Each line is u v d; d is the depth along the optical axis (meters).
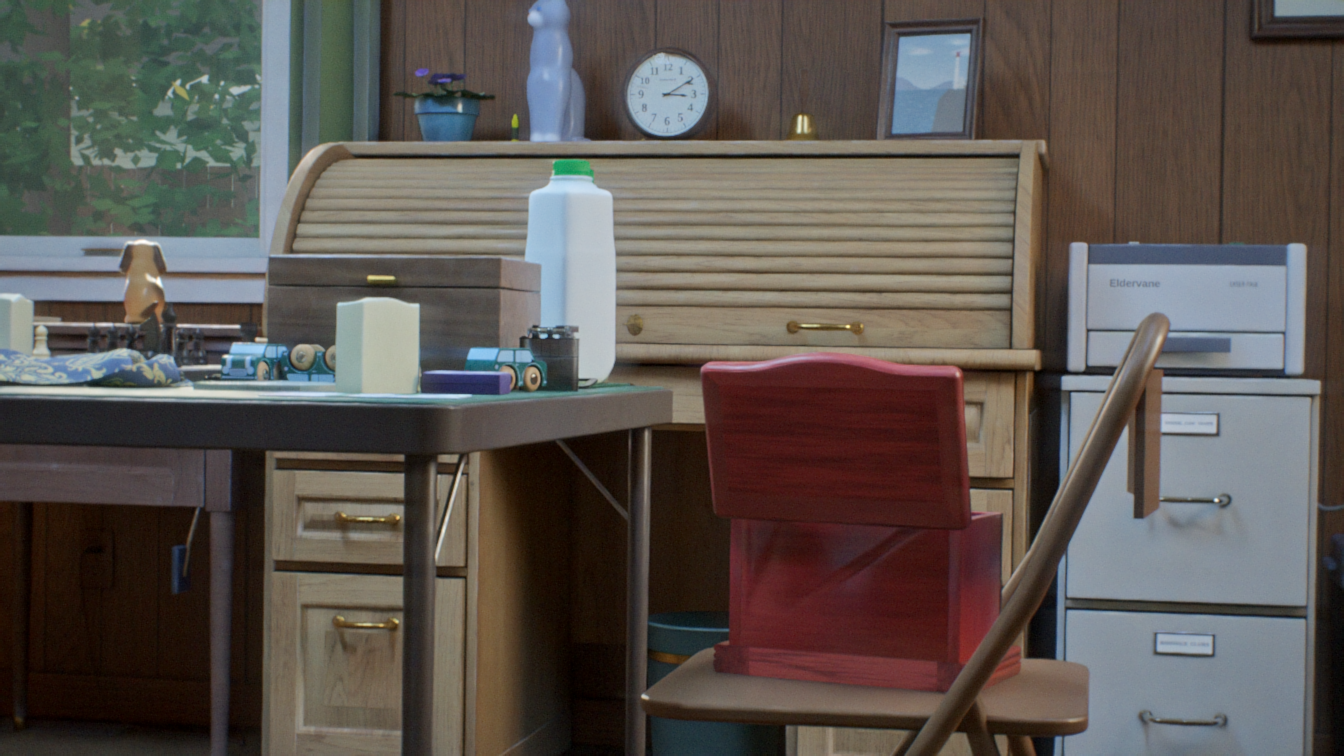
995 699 1.842
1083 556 3.262
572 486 4.030
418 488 1.597
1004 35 3.898
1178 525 3.234
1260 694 3.214
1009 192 3.368
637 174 3.530
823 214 3.385
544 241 2.236
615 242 3.415
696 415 3.332
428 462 1.599
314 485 3.452
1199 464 3.227
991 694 1.869
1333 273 3.794
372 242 3.490
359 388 1.744
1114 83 3.862
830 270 3.333
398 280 2.018
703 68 3.818
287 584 3.463
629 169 3.556
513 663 3.644
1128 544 3.249
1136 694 3.249
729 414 1.915
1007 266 3.282
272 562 3.486
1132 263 3.446
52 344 3.612
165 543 4.219
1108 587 3.255
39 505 4.269
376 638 3.436
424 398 1.633
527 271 2.091
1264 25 3.796
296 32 4.099
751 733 3.541
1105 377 3.255
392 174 3.610
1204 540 3.227
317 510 3.455
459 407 1.589
